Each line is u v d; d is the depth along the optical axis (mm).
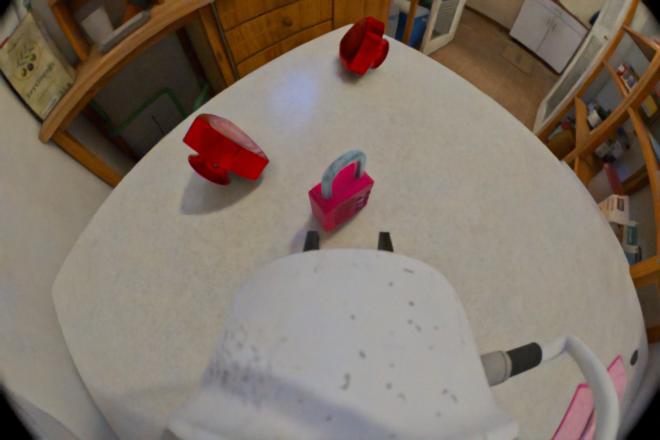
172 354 113
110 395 88
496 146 173
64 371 91
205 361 113
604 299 108
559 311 114
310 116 183
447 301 50
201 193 158
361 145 171
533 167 166
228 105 192
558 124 1298
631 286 102
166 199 157
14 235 107
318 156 168
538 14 1315
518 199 153
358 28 172
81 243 140
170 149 175
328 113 184
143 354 110
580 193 155
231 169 132
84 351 100
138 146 1001
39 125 244
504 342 113
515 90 1465
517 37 1811
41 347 76
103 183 541
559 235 139
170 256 140
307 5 677
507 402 92
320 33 841
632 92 192
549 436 61
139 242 143
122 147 878
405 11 1318
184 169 167
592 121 574
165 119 1049
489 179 160
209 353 116
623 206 257
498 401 94
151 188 161
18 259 102
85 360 96
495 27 2066
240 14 539
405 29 1341
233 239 145
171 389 102
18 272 93
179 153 173
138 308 123
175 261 138
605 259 124
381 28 163
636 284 117
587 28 841
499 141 176
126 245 142
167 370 108
